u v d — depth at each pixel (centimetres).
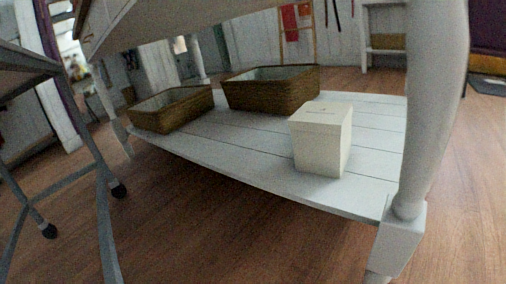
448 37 10.1
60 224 64.1
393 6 156.3
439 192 48.7
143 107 103.3
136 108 100.1
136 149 120.7
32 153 183.2
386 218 21.3
